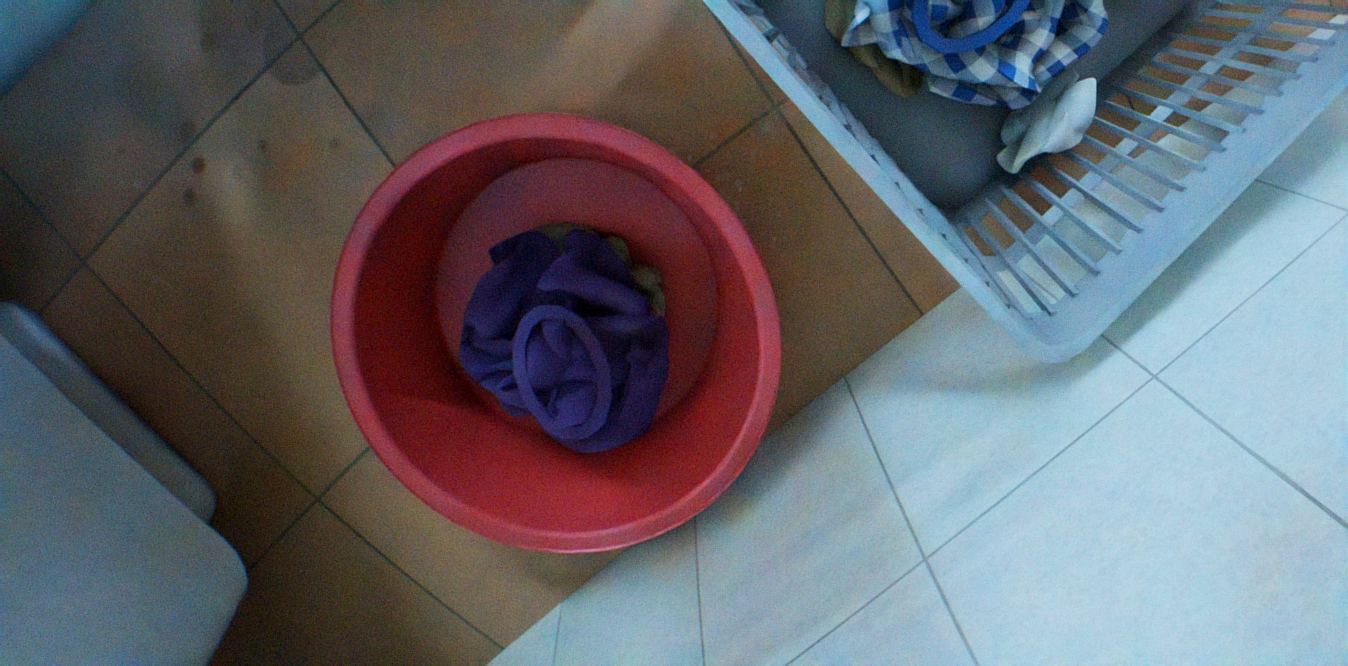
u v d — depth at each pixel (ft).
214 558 1.118
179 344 1.317
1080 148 2.570
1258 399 1.542
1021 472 1.689
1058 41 2.113
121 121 1.108
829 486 1.972
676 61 1.882
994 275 1.982
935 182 2.352
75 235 1.092
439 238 1.647
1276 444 1.430
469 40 1.581
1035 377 1.944
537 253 1.715
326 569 1.680
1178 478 1.475
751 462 2.260
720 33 1.917
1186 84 2.218
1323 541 1.219
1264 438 1.455
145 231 1.206
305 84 1.374
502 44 1.631
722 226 1.737
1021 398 1.902
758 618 1.671
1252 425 1.495
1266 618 1.155
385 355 1.472
